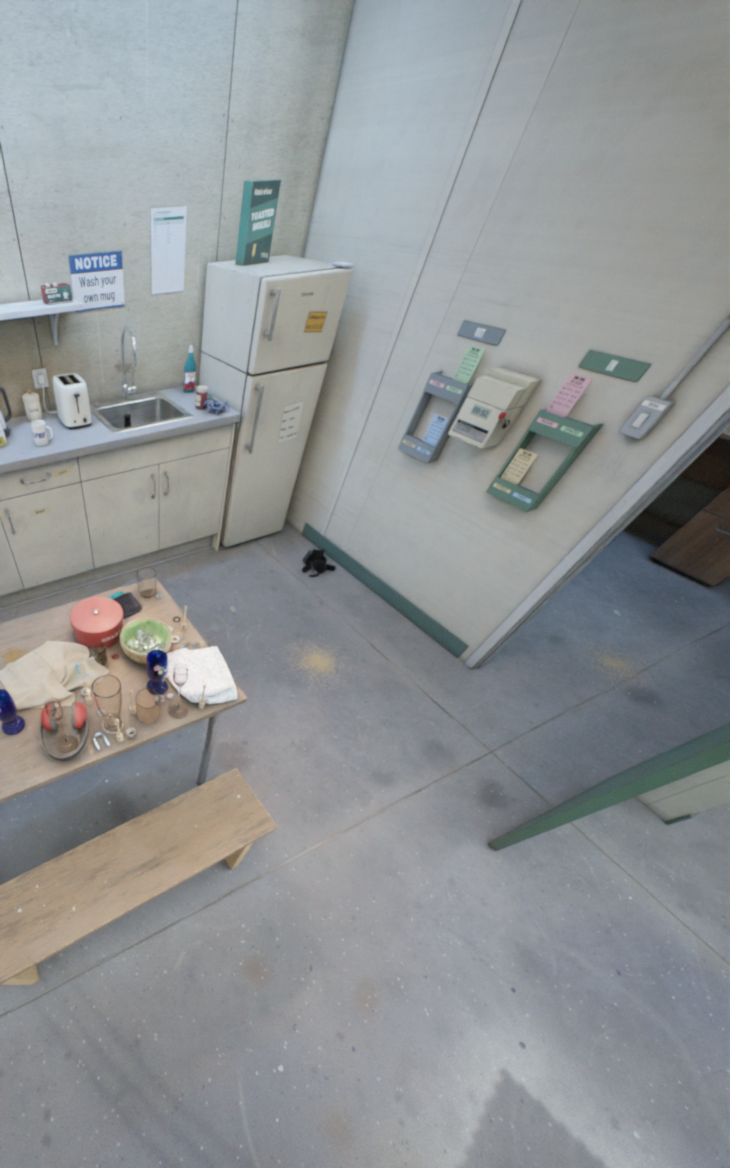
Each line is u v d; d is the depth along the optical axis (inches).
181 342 95.92
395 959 58.56
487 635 85.66
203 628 101.08
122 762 78.90
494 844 66.64
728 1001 54.85
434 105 64.66
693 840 67.64
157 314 89.95
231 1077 51.41
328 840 69.06
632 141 49.72
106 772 77.67
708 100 44.59
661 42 45.86
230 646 97.12
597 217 54.07
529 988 56.19
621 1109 48.92
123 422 99.09
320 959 58.77
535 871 65.28
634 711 83.34
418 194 70.42
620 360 56.38
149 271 83.98
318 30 69.89
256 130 75.55
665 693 85.90
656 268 51.31
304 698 87.26
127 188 74.11
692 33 44.11
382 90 69.94
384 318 82.35
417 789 74.17
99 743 47.61
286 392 91.48
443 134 64.88
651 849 66.92
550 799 72.46
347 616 102.54
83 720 47.35
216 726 58.10
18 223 71.70
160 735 48.52
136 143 70.64
